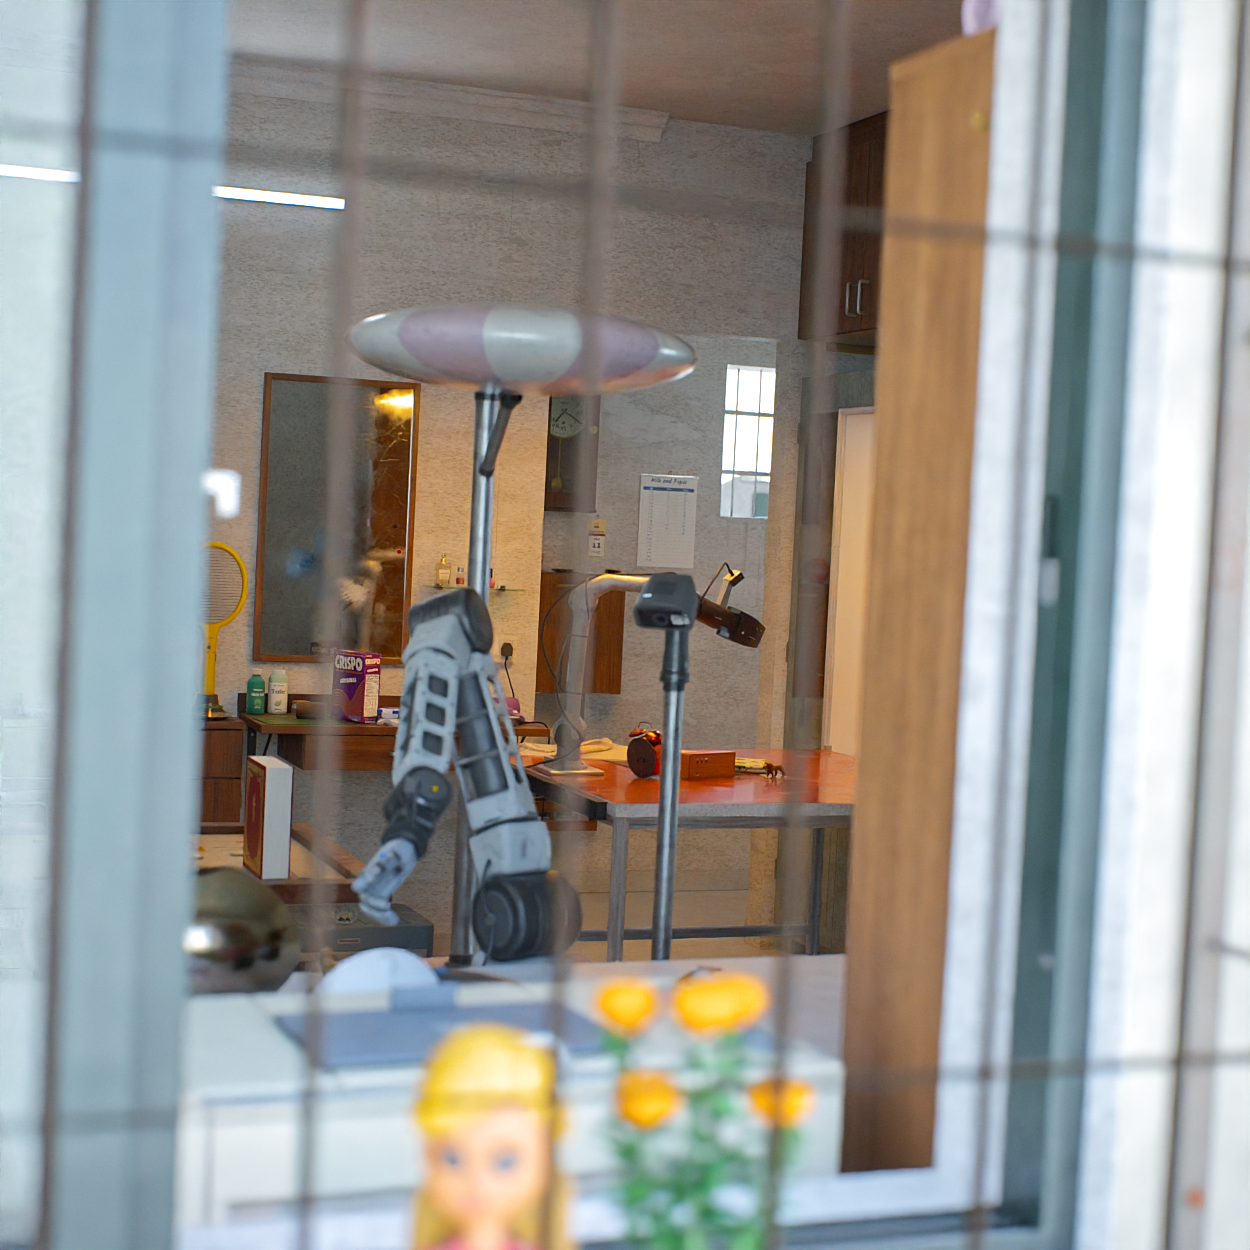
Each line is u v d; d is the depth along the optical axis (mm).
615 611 7815
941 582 1723
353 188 854
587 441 897
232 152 842
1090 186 1356
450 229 6598
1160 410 1328
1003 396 1508
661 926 3436
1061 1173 1373
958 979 1541
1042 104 969
